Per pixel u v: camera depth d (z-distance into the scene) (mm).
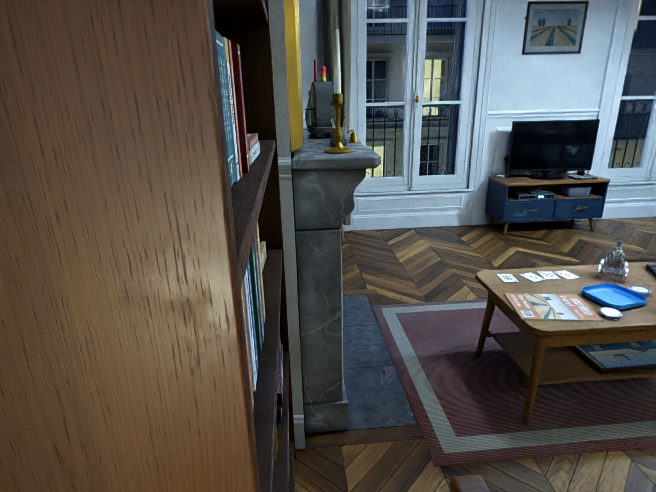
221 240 241
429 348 2170
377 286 2898
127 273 243
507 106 3857
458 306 2589
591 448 1543
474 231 3991
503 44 3681
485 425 1662
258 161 772
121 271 242
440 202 4103
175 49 208
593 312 1583
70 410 270
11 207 226
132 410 273
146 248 239
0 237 231
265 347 769
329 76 3559
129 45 206
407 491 1400
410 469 1481
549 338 1565
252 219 416
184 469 292
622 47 3801
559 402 1774
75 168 222
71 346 255
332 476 1461
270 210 1225
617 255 1902
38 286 241
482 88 3781
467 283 2910
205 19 205
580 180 3736
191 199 232
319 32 3531
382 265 3250
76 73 208
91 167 223
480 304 2607
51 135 216
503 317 2452
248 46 1081
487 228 4070
